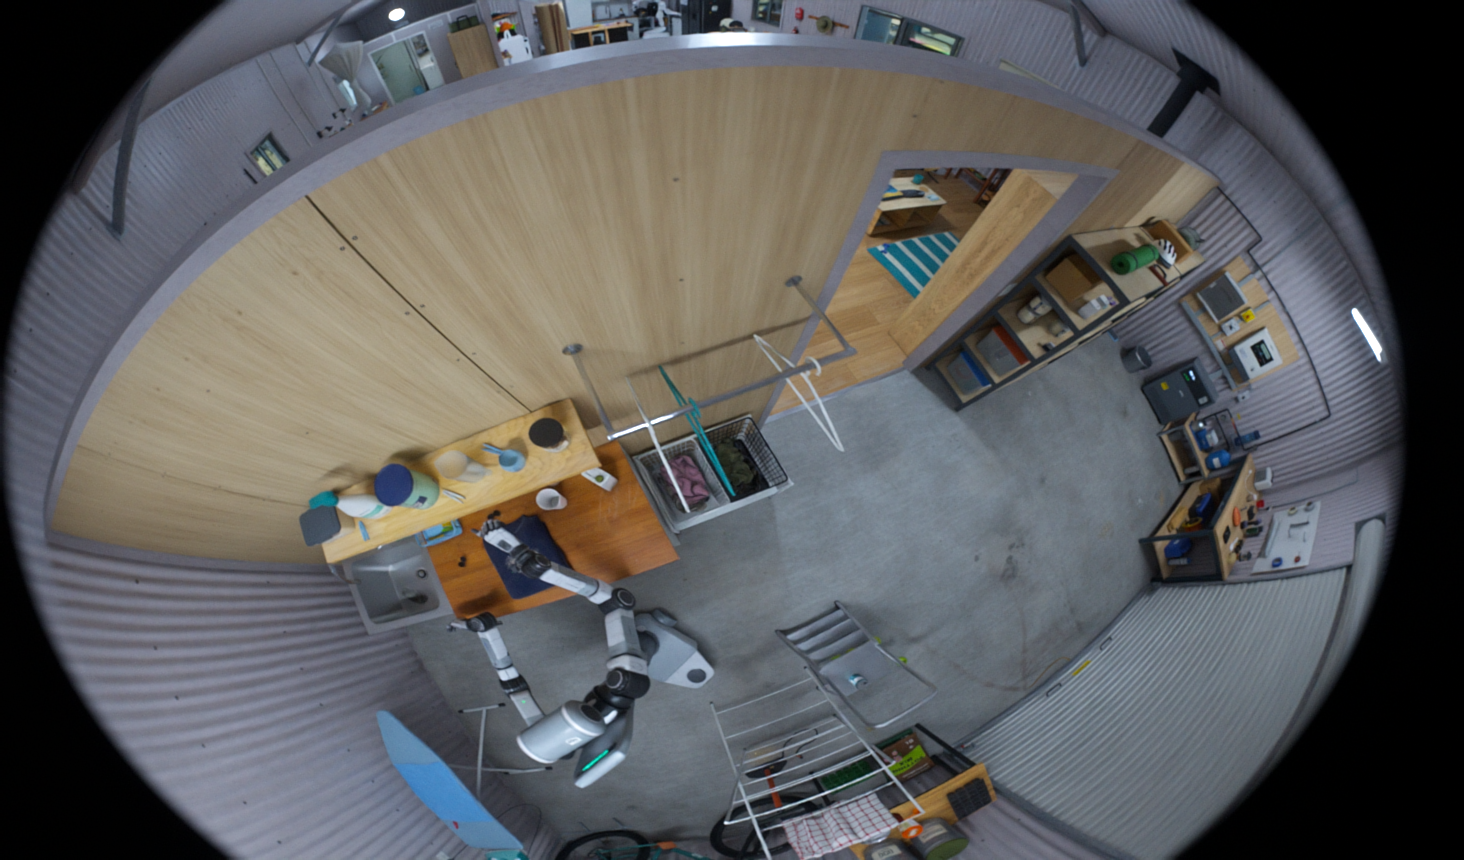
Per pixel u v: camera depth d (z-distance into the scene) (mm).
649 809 1712
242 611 974
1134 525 2396
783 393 2751
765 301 1059
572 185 491
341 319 505
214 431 499
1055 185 1208
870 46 369
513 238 543
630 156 476
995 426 2696
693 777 1836
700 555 2386
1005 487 2535
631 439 1784
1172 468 2575
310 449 767
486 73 304
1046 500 2497
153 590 516
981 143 612
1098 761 861
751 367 1505
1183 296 2068
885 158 619
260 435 610
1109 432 2698
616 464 1656
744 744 1941
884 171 661
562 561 1481
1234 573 1301
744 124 474
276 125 1598
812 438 2646
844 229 841
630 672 1007
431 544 1469
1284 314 973
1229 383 1833
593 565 1515
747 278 918
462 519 1559
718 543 2412
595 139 425
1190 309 2022
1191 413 2377
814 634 2100
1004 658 2091
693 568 2358
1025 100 464
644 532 1565
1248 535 1433
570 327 840
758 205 677
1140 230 1409
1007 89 433
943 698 2013
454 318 651
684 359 1222
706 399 870
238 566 1090
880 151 600
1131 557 2296
